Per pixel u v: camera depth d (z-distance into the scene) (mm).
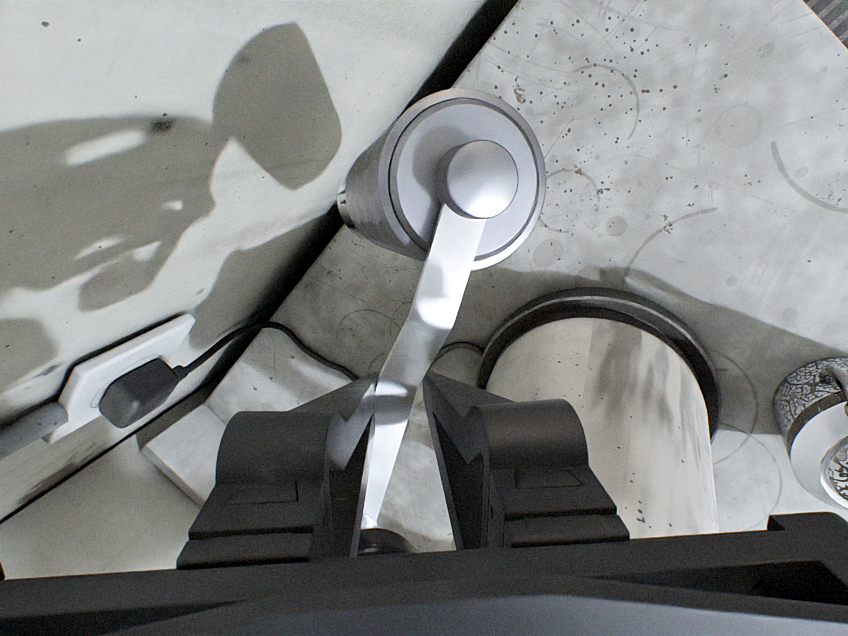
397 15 249
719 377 354
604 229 341
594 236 345
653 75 297
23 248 172
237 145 228
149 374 315
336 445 97
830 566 69
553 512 79
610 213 335
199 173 221
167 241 247
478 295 391
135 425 485
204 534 74
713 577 70
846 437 270
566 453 91
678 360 314
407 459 483
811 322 321
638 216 330
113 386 298
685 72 292
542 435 91
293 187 321
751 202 306
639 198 326
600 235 343
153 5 137
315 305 447
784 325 327
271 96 218
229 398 534
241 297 424
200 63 168
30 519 402
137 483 471
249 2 164
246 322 508
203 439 522
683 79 293
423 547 524
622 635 52
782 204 301
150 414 497
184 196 227
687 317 345
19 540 389
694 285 336
